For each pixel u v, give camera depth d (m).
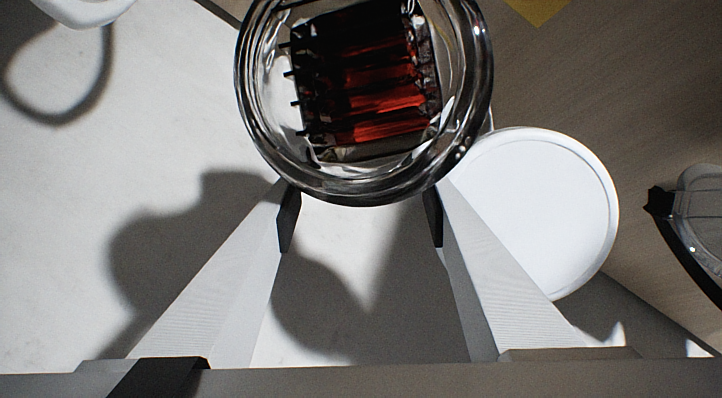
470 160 0.175
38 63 0.308
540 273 0.182
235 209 0.337
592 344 0.454
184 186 0.326
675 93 0.313
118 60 0.333
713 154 0.338
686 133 0.332
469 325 0.095
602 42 0.302
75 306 0.275
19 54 0.305
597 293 0.480
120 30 0.341
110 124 0.317
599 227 0.177
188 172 0.330
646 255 0.438
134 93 0.331
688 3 0.270
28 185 0.284
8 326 0.258
